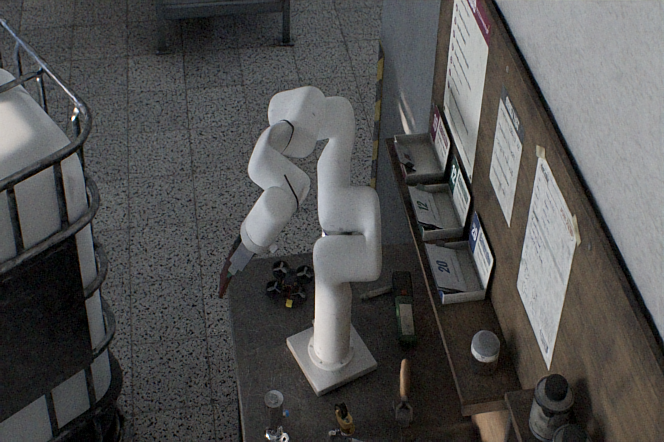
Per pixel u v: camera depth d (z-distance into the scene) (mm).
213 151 4613
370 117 4899
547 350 1923
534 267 1963
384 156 3453
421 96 2881
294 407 2475
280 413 2317
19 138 2646
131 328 3830
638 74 1527
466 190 2362
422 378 2576
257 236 2113
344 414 2427
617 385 1617
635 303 1557
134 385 3642
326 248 2370
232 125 4760
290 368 2559
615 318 1607
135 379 3662
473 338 2095
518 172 2019
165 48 5126
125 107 4788
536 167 1917
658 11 1447
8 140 2635
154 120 4736
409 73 3006
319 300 2447
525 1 1989
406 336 2629
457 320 2208
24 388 2822
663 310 1502
